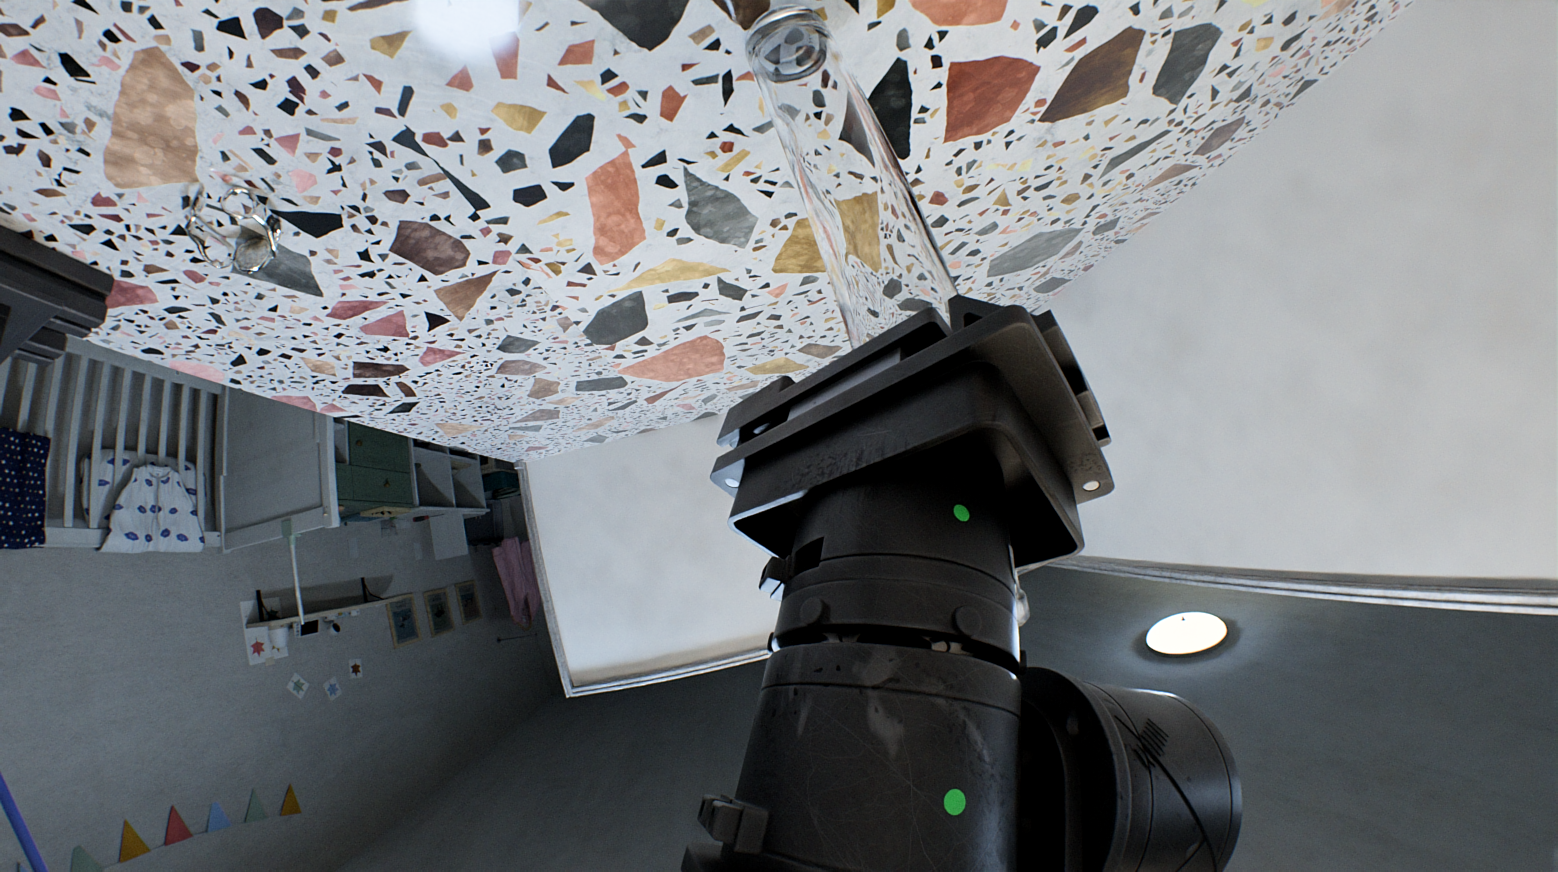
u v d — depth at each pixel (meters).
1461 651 0.608
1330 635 1.121
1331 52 0.228
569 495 1.119
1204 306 0.529
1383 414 0.298
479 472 3.041
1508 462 0.166
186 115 0.129
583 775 2.129
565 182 0.301
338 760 1.485
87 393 0.818
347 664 1.776
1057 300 0.863
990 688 0.070
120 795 0.570
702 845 0.076
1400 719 0.613
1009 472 0.116
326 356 0.394
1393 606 0.997
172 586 1.027
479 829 1.611
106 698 0.657
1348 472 0.348
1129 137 0.368
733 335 0.681
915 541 0.088
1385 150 0.232
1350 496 0.347
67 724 0.508
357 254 0.286
